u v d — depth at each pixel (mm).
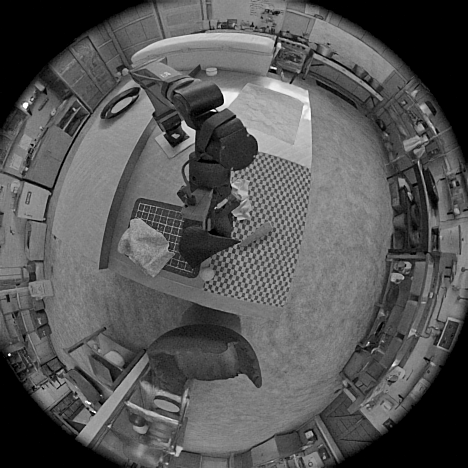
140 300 1460
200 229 442
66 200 602
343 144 1547
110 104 614
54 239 1486
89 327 1432
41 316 1190
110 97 1615
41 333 991
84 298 1452
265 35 740
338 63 794
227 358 943
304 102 629
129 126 619
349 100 1611
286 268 587
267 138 612
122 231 594
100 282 1465
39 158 816
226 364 941
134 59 407
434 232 587
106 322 1442
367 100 1308
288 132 614
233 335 810
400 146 1211
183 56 499
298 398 1381
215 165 261
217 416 1364
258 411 1371
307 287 1469
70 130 1414
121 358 1232
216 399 1394
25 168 574
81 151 617
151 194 600
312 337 1441
